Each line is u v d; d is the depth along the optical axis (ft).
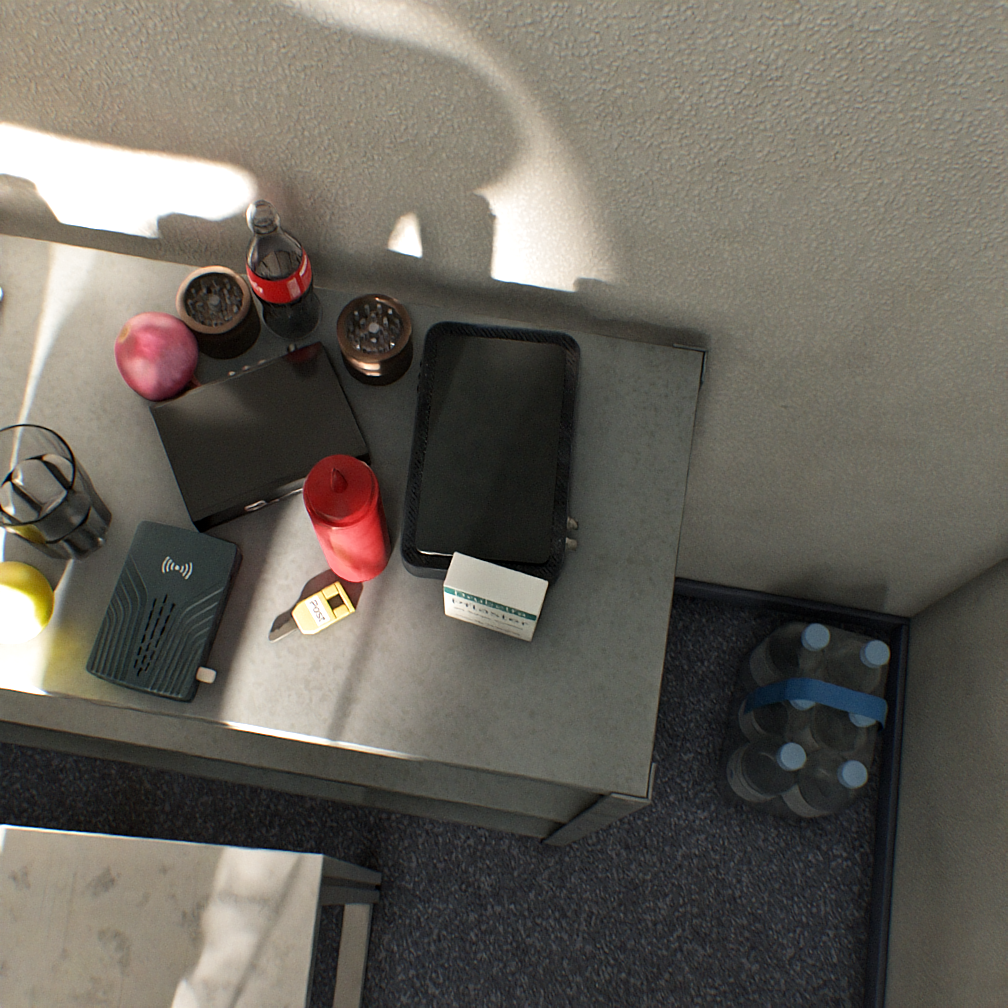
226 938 3.254
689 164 2.842
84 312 3.539
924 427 3.974
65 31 2.768
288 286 3.220
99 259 3.592
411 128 2.894
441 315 3.570
